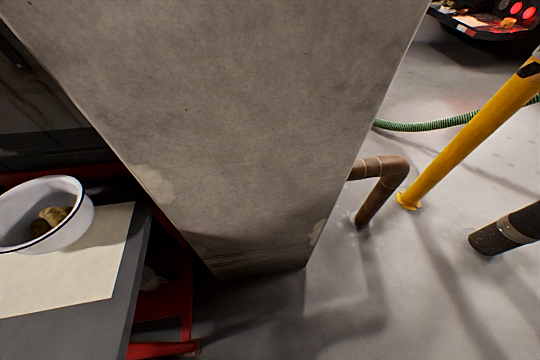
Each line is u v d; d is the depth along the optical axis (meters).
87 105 0.365
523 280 1.393
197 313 1.291
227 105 0.406
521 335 1.225
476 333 1.229
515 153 2.049
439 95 2.647
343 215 1.678
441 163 1.349
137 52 0.315
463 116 1.843
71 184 0.663
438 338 1.213
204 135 0.452
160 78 0.348
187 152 0.482
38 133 0.645
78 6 0.270
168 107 0.390
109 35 0.295
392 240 1.552
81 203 0.602
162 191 0.576
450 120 1.897
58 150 0.700
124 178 0.808
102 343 0.511
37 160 0.720
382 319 1.265
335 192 0.721
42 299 0.569
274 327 1.245
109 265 0.617
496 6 2.996
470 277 1.401
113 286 0.584
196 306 1.313
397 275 1.409
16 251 0.562
